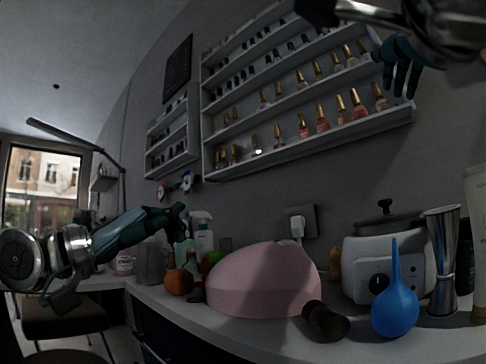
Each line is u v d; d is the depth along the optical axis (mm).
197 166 855
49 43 1177
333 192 461
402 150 355
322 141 460
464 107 244
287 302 239
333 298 265
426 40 69
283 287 245
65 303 101
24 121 2127
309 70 523
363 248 220
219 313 271
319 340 161
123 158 1702
